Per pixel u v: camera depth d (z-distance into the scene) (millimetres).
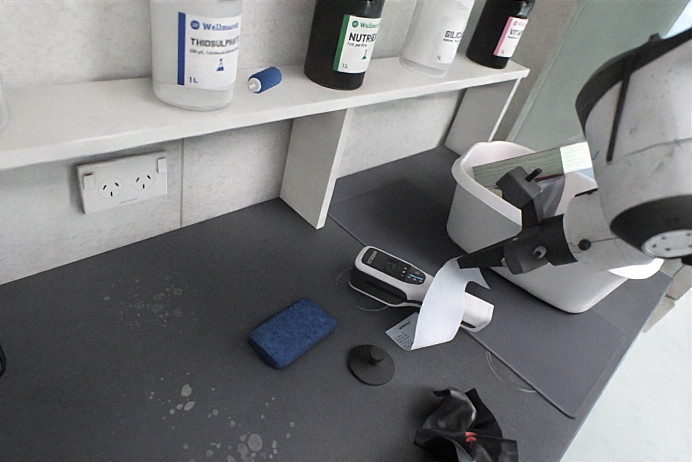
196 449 484
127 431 482
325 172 761
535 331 746
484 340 703
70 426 474
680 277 1010
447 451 509
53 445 457
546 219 535
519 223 726
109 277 634
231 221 789
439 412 560
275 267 727
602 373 707
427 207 968
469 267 616
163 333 585
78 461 451
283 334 599
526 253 521
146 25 528
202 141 682
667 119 366
